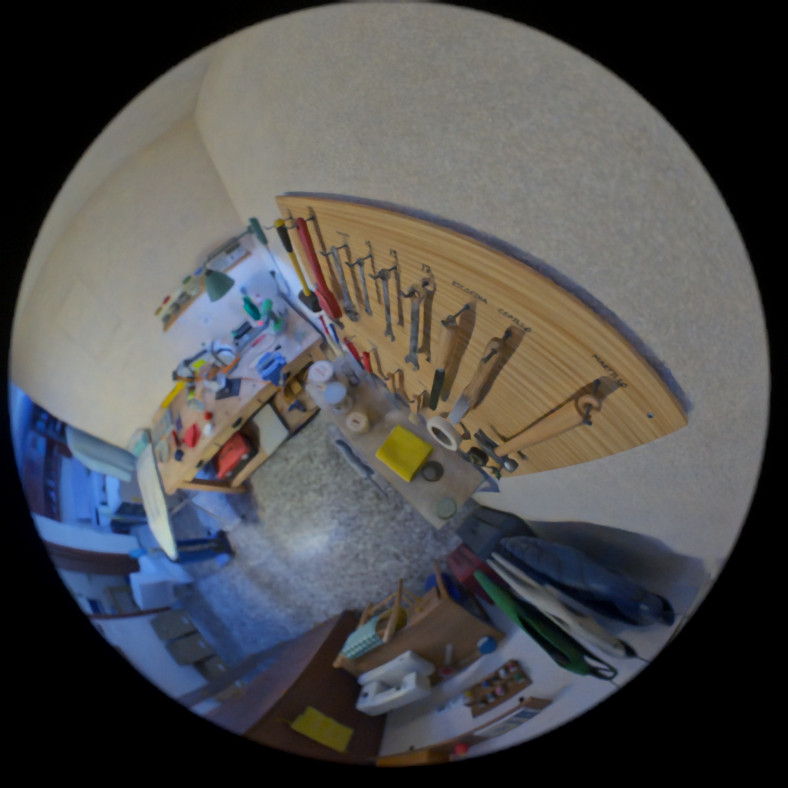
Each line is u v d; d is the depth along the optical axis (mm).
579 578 241
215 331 1274
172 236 663
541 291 173
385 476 821
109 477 902
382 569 1329
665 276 70
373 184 245
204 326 1175
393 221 248
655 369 119
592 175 71
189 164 447
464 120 103
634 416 146
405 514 1517
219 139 337
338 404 863
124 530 1116
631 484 207
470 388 334
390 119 138
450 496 761
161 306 801
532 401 290
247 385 1122
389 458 835
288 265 865
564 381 217
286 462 1776
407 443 862
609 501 275
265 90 122
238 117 210
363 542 1441
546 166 96
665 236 50
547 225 140
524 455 410
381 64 66
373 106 128
